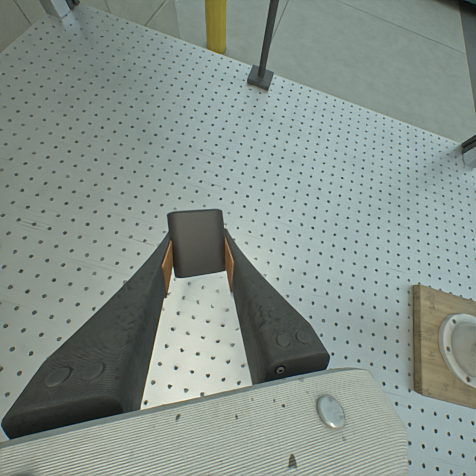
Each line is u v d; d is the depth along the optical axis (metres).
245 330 0.082
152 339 0.078
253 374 0.070
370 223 0.438
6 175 0.343
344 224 0.426
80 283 0.312
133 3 0.781
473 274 0.442
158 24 0.947
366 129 0.527
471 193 0.519
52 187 0.349
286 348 0.059
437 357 0.354
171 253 0.124
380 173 0.488
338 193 0.448
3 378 0.265
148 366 0.072
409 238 0.444
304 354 0.058
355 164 0.483
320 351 0.060
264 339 0.063
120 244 0.340
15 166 0.350
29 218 0.328
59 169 0.361
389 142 0.526
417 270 0.422
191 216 0.128
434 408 0.344
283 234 0.395
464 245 0.466
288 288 0.364
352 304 0.375
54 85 0.411
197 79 0.481
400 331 0.375
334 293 0.376
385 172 0.491
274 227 0.397
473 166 0.547
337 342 0.350
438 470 0.317
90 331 0.058
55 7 0.450
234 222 0.386
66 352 0.051
